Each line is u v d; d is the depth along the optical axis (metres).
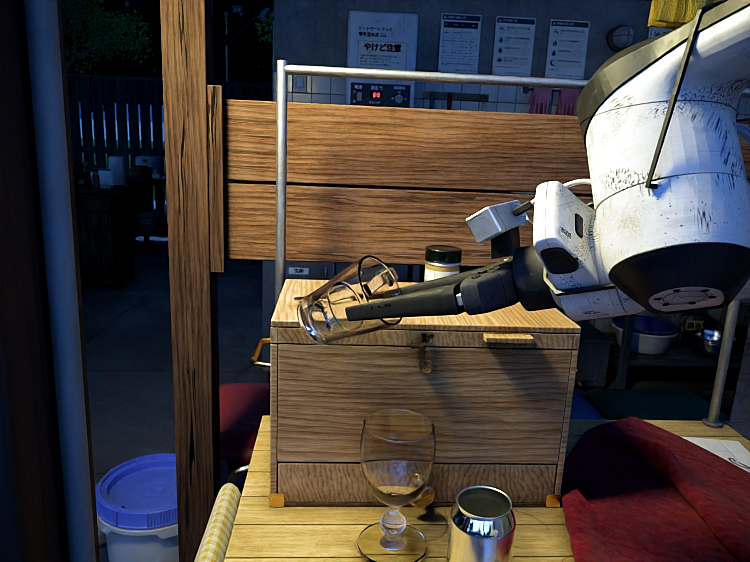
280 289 0.951
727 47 0.349
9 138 0.351
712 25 0.356
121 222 4.739
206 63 0.959
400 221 1.052
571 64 3.207
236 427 1.361
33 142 0.379
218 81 6.628
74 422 0.418
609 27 3.185
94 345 3.464
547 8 3.145
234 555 0.677
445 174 1.038
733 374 3.445
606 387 3.173
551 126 1.031
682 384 3.261
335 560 0.676
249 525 0.730
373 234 1.055
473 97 3.215
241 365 3.258
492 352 0.738
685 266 0.367
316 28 3.099
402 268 2.811
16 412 0.368
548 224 0.461
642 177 0.383
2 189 0.345
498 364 0.742
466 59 3.169
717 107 0.385
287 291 0.849
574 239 0.470
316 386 0.734
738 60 0.355
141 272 5.321
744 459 0.942
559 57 3.195
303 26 3.093
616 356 3.113
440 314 0.534
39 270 0.392
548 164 1.045
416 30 2.927
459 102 3.225
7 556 0.380
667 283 0.379
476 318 0.756
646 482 0.856
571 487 0.799
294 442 0.749
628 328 2.955
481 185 1.047
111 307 4.225
